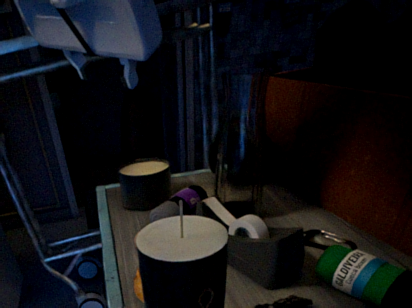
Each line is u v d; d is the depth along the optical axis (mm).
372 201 469
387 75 451
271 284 411
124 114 2817
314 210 563
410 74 421
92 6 372
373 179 459
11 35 1607
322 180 548
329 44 530
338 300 390
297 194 617
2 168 1087
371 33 478
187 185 706
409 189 416
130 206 638
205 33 966
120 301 430
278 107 604
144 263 272
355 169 482
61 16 392
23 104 1800
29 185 2060
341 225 517
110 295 442
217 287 279
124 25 366
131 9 347
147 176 591
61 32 428
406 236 434
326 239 491
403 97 394
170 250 266
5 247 1387
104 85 2858
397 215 439
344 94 468
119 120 3042
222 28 1709
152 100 2991
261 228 424
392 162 427
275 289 417
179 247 269
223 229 280
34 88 1765
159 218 531
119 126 3072
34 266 1806
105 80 2837
